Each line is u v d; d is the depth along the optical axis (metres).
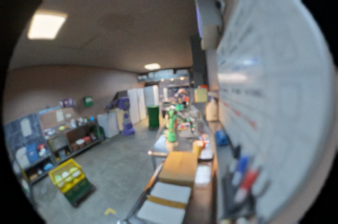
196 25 1.583
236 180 0.156
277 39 0.077
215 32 0.473
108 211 0.819
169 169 0.619
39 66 0.981
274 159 0.108
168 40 2.292
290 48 0.057
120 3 0.766
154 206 0.364
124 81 5.139
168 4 0.974
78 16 0.623
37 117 1.119
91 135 2.698
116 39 1.797
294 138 0.069
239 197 0.114
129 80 5.552
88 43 1.525
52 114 1.675
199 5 0.378
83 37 1.222
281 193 0.055
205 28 0.442
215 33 0.486
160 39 2.199
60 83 1.903
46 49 0.748
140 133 3.881
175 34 1.986
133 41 2.097
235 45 0.277
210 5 0.361
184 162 0.681
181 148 1.171
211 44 0.662
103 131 3.496
